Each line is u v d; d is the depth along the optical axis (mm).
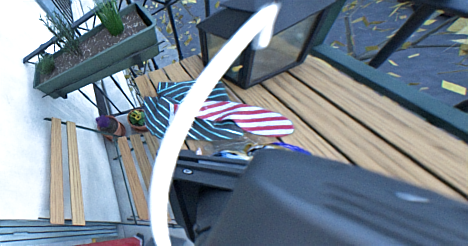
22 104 694
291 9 273
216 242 56
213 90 436
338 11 321
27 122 672
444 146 230
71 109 1053
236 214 50
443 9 230
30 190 544
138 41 486
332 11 322
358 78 328
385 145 257
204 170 136
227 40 340
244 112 371
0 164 497
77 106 1151
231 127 371
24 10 1124
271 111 352
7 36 822
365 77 318
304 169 51
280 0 277
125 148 763
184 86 479
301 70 355
